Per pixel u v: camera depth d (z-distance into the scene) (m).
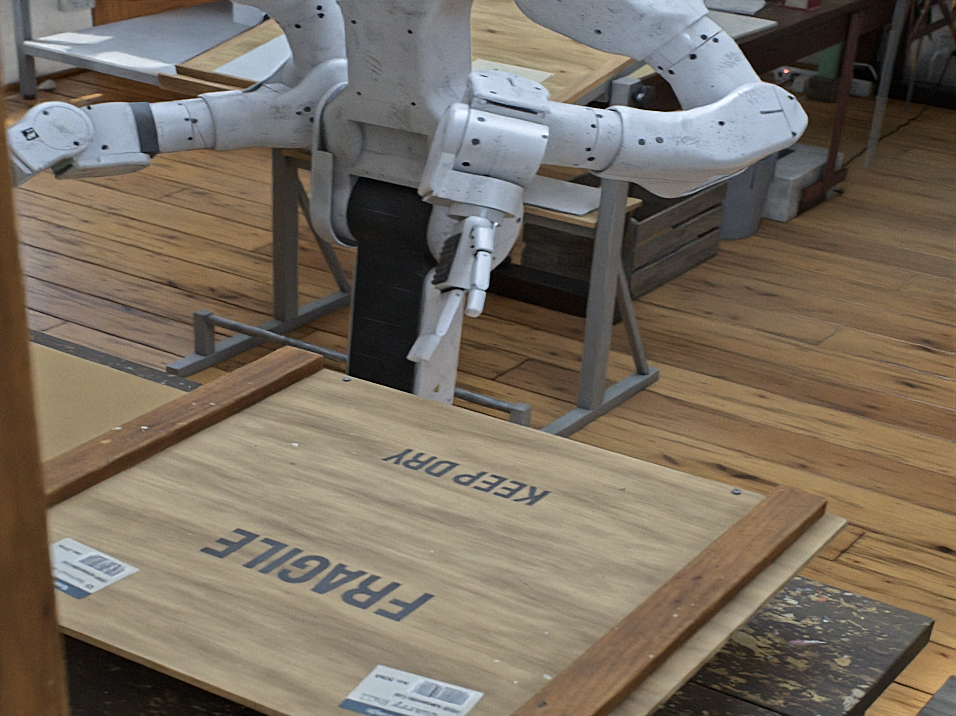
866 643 1.500
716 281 4.336
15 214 0.583
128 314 4.007
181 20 5.748
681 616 1.308
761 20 4.184
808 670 1.459
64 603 1.322
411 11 1.976
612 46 1.870
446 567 1.391
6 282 0.591
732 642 1.493
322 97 2.185
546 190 3.476
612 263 3.383
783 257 4.510
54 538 1.409
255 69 3.266
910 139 5.520
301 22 2.159
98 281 4.182
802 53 4.375
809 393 3.757
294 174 3.743
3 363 0.605
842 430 3.598
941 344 4.028
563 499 1.501
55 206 4.651
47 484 1.456
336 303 4.061
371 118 2.103
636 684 1.245
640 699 1.237
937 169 5.244
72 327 3.927
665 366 3.857
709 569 1.372
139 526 1.431
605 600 1.355
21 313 0.603
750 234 4.636
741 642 1.494
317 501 1.481
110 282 4.180
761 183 4.536
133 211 4.639
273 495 1.488
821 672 1.457
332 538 1.426
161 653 1.266
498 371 3.799
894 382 3.826
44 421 1.824
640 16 1.824
